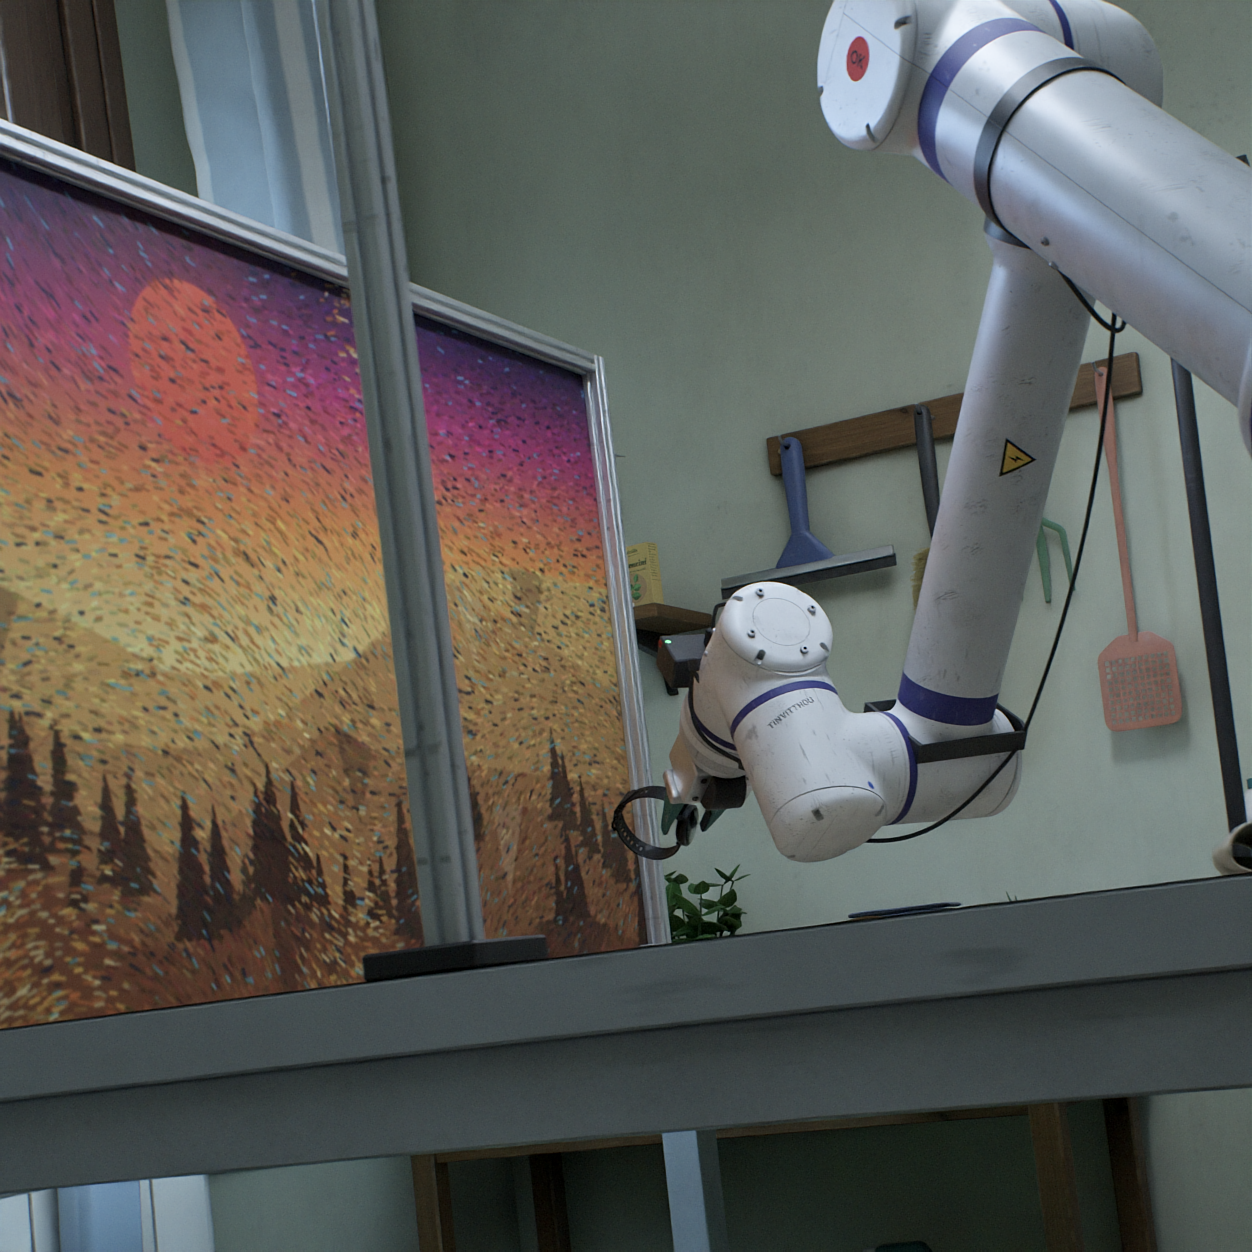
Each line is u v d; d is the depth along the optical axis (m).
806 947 0.870
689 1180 2.353
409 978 0.953
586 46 3.023
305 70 2.477
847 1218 2.855
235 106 2.487
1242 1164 2.639
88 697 1.697
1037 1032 0.838
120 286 1.796
